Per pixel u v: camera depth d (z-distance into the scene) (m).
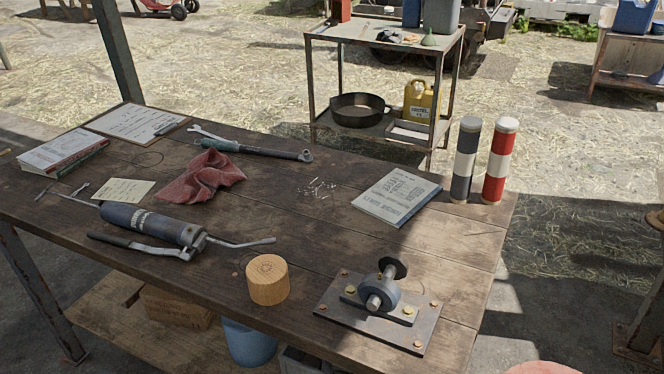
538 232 2.434
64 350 1.847
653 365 1.786
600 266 2.227
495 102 3.681
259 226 1.210
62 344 1.813
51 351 1.925
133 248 1.137
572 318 1.982
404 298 0.986
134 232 1.206
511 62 4.330
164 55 4.778
